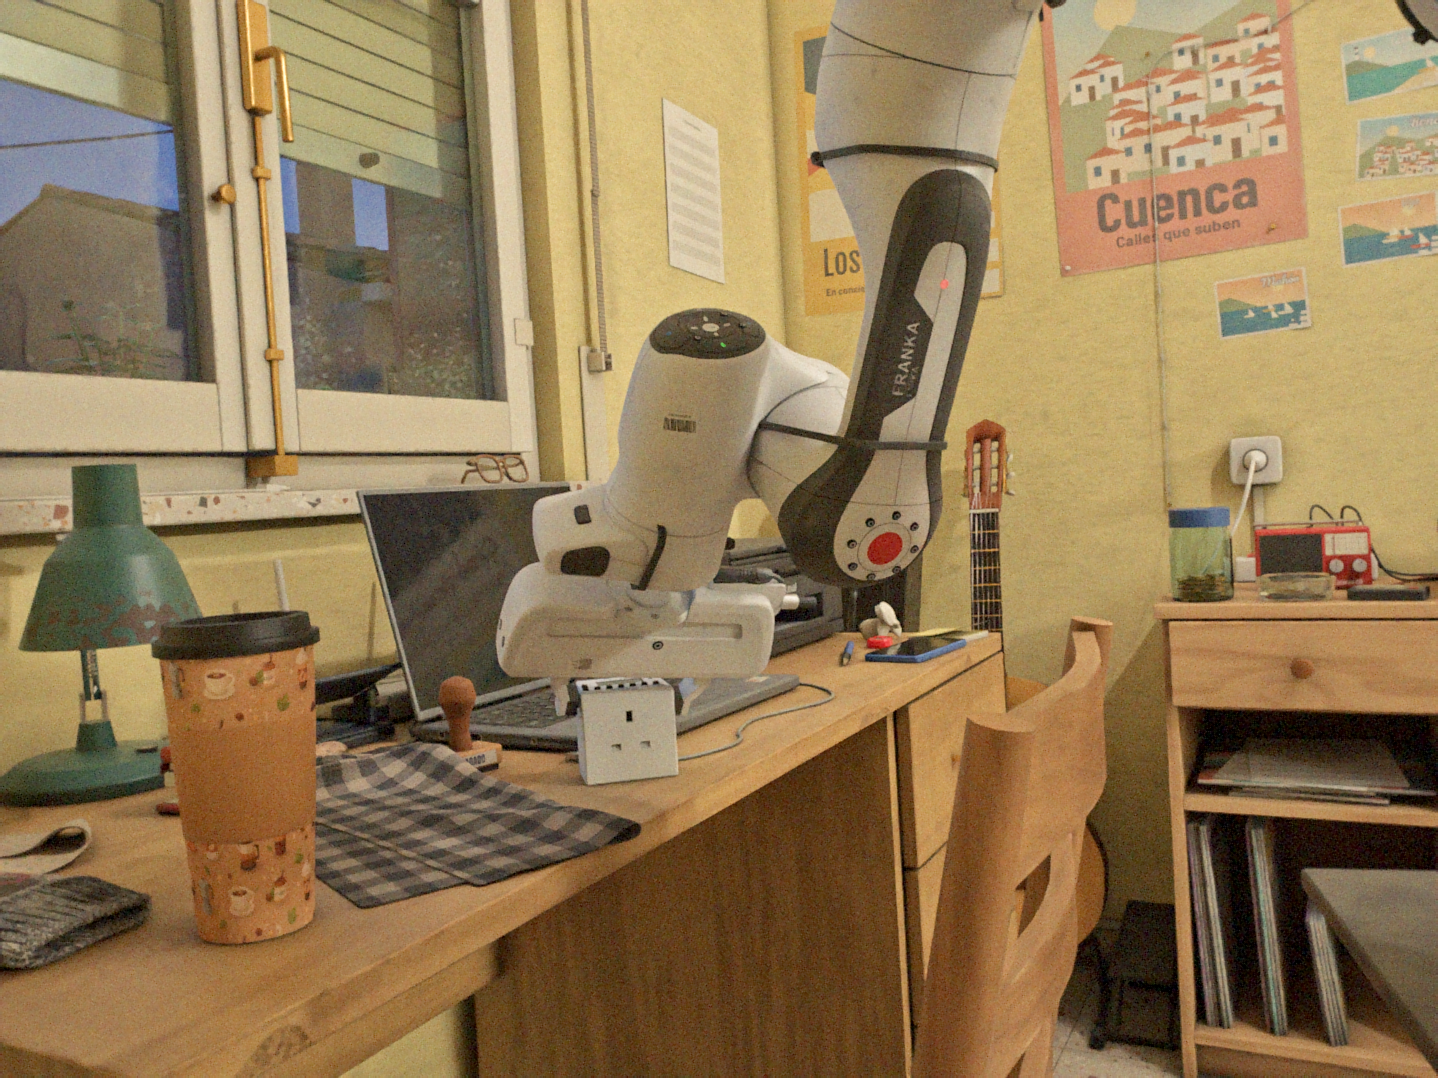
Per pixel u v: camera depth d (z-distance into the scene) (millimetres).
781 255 2536
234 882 596
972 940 446
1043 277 2285
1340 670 1704
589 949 1437
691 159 2190
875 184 654
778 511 747
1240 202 2117
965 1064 451
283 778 604
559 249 1810
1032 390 2306
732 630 872
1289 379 2097
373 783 918
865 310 677
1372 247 2027
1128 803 2264
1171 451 2194
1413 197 1996
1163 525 2208
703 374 718
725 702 1121
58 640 800
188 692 589
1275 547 1905
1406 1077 1734
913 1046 1331
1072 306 2263
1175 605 1808
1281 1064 1811
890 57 636
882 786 1250
